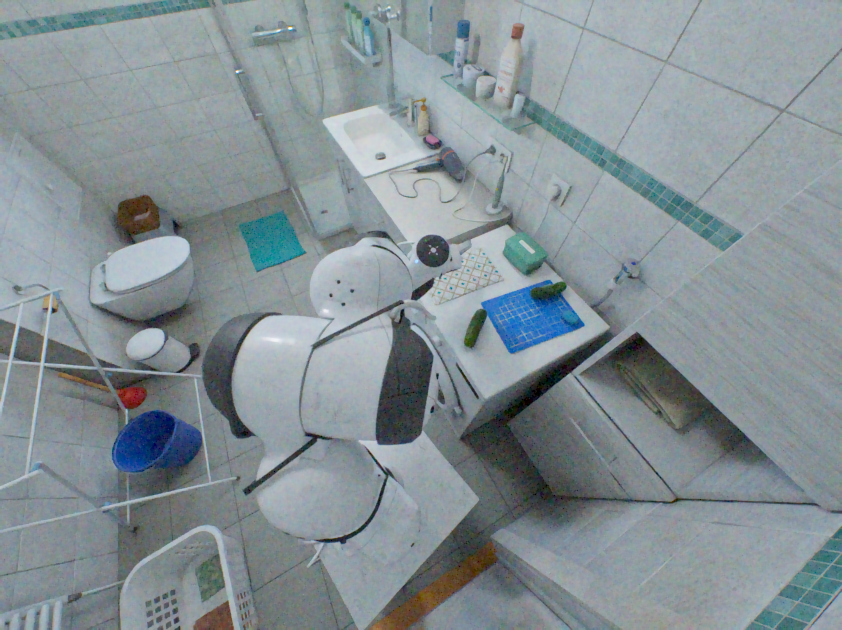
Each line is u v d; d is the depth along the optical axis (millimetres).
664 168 737
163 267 1695
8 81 1600
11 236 1377
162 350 1676
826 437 420
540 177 1096
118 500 1496
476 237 1248
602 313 1103
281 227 2504
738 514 572
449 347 1012
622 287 982
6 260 1305
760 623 370
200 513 1463
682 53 623
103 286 1644
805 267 370
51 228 1619
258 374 239
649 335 602
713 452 777
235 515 1457
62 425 1401
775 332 422
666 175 740
